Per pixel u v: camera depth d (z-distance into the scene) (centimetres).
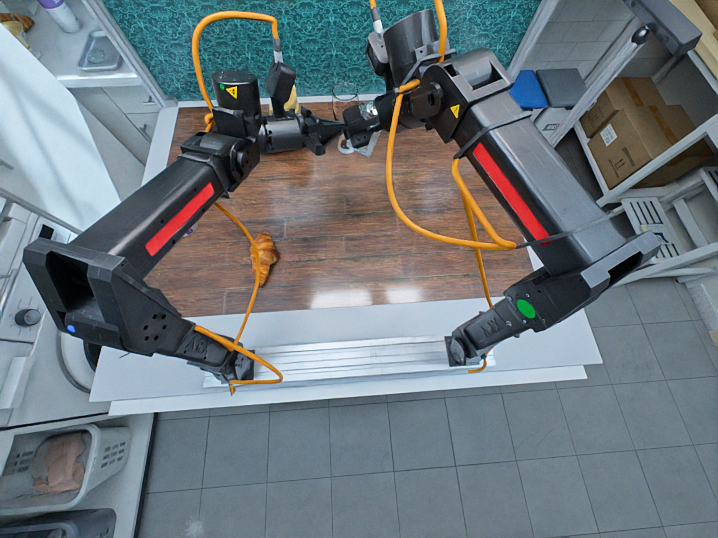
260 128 44.6
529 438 140.3
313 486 132.1
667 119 152.7
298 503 129.7
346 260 77.6
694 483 134.6
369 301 73.6
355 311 72.9
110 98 110.4
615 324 161.2
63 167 95.8
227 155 38.1
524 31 85.2
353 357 65.0
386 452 137.4
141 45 81.6
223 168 38.6
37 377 84.5
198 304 72.7
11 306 78.8
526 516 129.2
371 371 63.9
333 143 92.2
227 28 79.2
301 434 139.6
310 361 64.7
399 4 76.8
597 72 167.8
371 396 146.1
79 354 93.4
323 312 72.7
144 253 28.6
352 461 135.8
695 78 159.8
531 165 26.3
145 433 130.4
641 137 147.9
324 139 52.1
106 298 25.0
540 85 162.6
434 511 129.4
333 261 77.4
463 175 88.4
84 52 101.3
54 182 92.5
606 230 25.0
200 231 80.1
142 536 124.8
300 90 97.6
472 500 131.0
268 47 84.4
